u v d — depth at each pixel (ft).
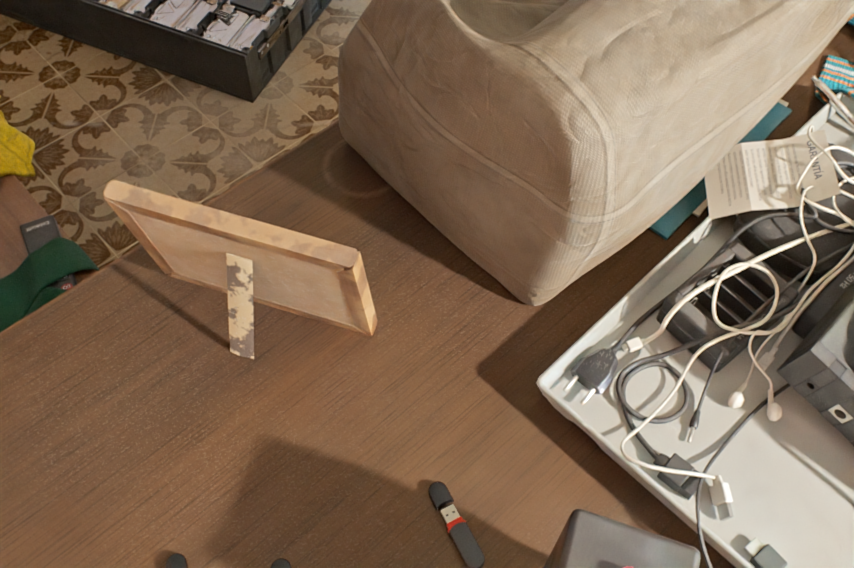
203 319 2.684
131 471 2.404
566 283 2.654
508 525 2.355
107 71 7.516
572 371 2.537
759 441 2.470
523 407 2.553
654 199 2.450
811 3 2.444
